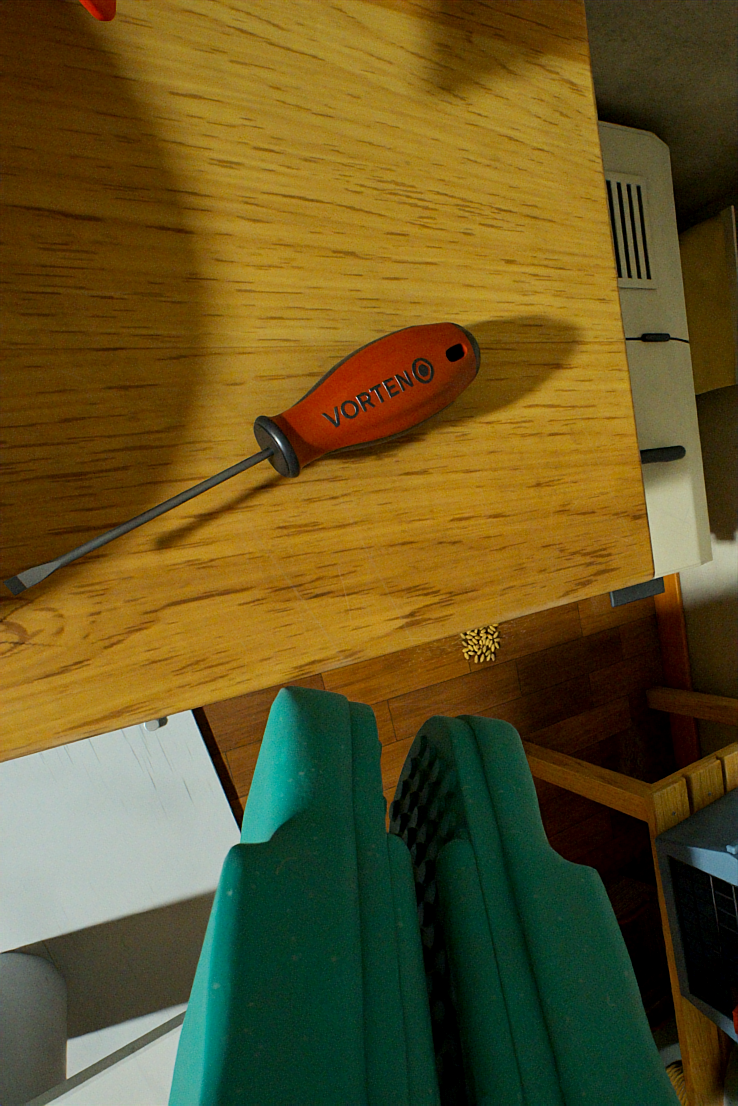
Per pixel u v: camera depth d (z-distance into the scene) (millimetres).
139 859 884
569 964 61
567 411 265
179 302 186
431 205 225
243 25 189
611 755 1368
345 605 222
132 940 889
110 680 185
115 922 875
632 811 954
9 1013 703
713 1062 1013
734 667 1284
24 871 814
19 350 168
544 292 253
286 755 69
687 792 935
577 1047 55
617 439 281
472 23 227
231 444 197
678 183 973
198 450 192
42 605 175
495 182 237
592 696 1324
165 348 185
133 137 177
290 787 66
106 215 175
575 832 1333
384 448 224
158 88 179
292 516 209
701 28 647
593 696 1326
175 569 192
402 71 215
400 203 219
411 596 235
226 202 190
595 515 278
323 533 215
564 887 68
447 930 63
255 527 203
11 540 170
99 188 174
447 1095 64
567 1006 58
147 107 178
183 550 193
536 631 1232
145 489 186
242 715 953
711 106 785
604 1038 57
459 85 226
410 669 1096
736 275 954
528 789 79
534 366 254
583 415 270
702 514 898
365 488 222
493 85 233
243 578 203
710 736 1385
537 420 257
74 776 834
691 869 923
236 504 200
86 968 861
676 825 903
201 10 183
